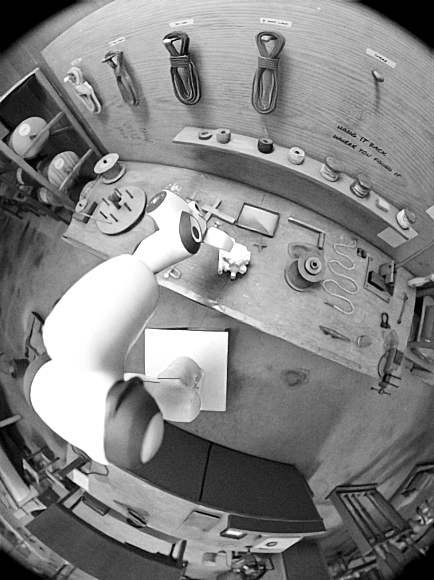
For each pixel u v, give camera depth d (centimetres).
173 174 99.7
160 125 67.2
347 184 56.2
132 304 20.3
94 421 13.8
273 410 161.5
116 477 77.0
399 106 16.0
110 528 135.1
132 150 92.2
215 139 62.5
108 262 21.9
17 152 43.8
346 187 56.1
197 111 54.8
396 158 34.2
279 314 85.2
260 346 170.8
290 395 162.4
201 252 91.4
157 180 99.9
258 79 30.1
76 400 14.5
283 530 55.5
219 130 57.5
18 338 191.7
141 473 83.8
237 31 14.2
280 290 86.6
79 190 116.5
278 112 44.4
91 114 58.5
